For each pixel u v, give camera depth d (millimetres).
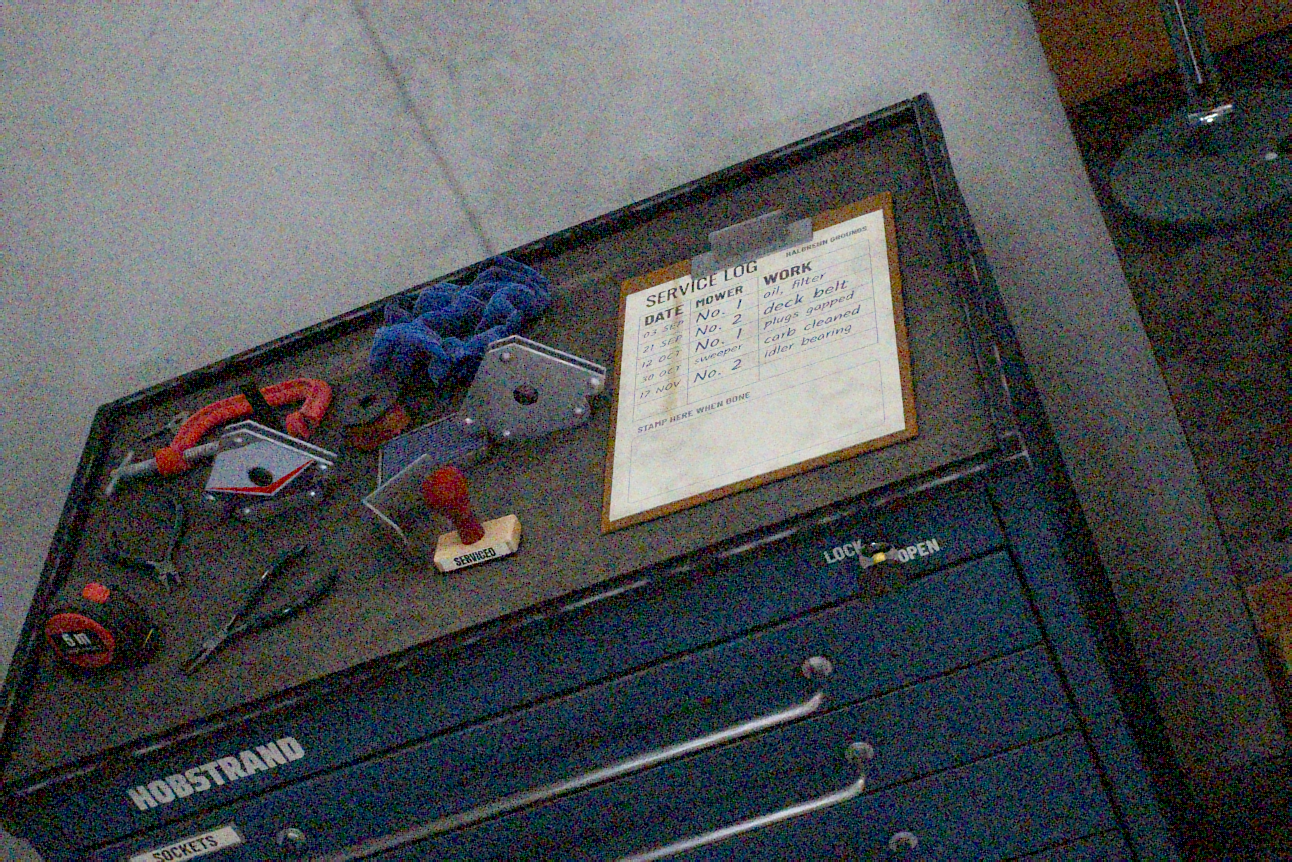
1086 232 1869
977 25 1757
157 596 1635
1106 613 1735
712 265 1664
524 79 1780
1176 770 2039
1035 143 1819
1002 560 1409
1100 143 1707
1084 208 1855
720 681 1466
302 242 1866
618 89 1786
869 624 1439
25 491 2015
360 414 1662
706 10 1747
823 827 1547
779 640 1446
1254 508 1313
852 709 1483
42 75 1773
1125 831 1653
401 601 1498
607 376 1618
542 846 1555
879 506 1378
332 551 1584
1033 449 1506
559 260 1791
